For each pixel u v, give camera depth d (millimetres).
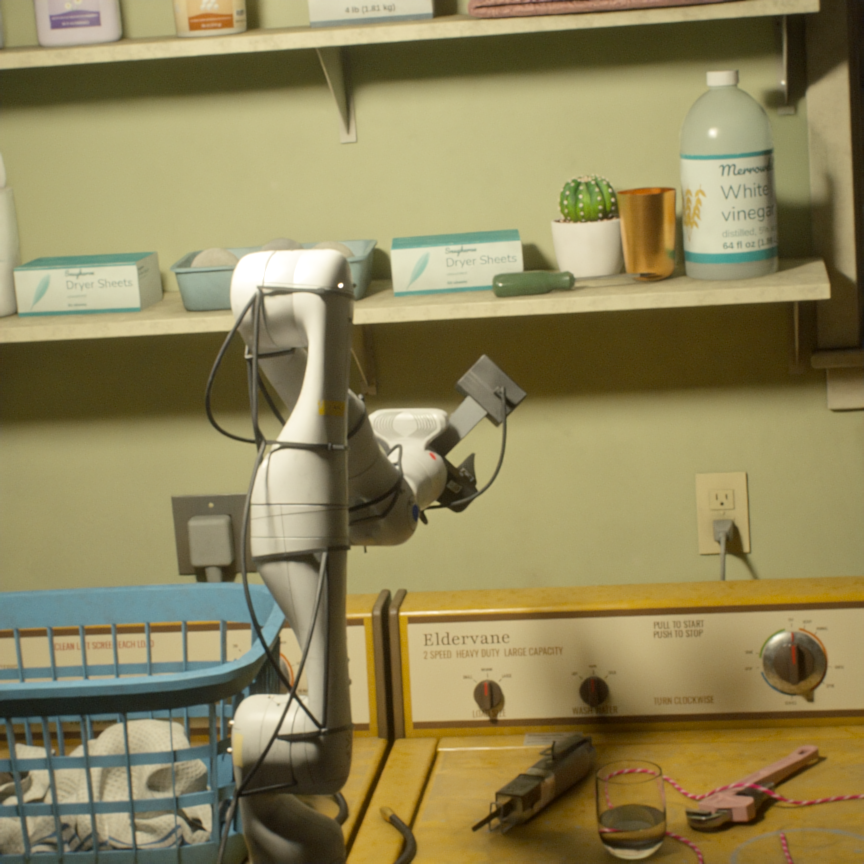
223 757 2890
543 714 3012
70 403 3250
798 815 2668
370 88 3101
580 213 2988
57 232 3199
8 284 3065
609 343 3134
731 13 2775
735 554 3174
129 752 2570
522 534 3207
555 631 3006
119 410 3243
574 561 3206
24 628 2903
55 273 3036
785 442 3132
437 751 2988
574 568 3208
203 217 3168
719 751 2892
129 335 2957
